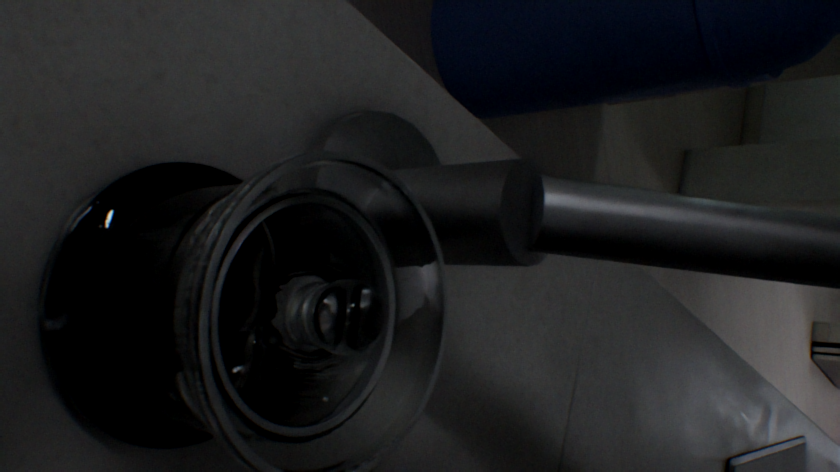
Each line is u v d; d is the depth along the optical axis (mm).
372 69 357
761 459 829
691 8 1608
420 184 311
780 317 4768
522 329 459
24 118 235
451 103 405
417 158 357
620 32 1724
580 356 517
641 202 291
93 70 252
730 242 295
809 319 5358
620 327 565
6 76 231
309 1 327
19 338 233
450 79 2071
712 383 721
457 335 408
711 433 718
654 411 613
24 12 235
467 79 2040
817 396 5535
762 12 1533
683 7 1617
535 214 291
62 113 244
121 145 260
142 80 266
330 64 336
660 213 291
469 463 416
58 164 243
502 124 2325
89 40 251
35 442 237
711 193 3341
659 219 290
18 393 233
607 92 1891
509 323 448
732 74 1695
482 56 1969
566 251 294
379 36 361
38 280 238
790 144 3207
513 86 1985
